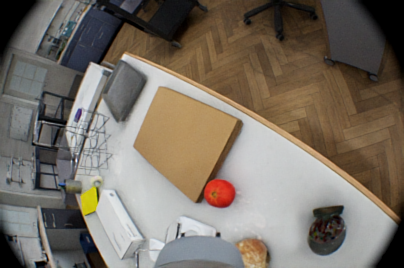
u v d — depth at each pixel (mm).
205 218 451
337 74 996
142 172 615
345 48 753
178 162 493
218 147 431
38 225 1903
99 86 999
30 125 3195
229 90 1495
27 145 3386
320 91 1069
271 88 1288
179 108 521
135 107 699
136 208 611
